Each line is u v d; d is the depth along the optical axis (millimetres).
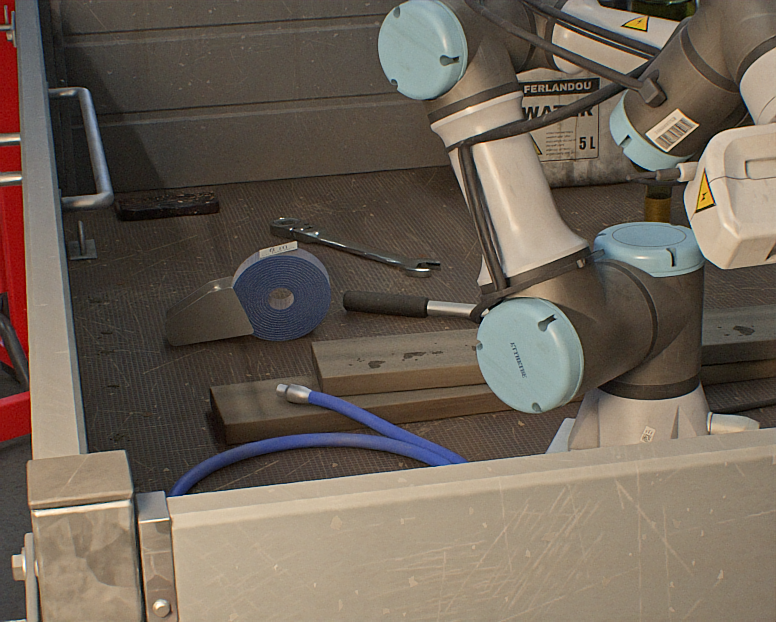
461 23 1280
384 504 732
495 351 1310
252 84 2359
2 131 2961
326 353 1656
